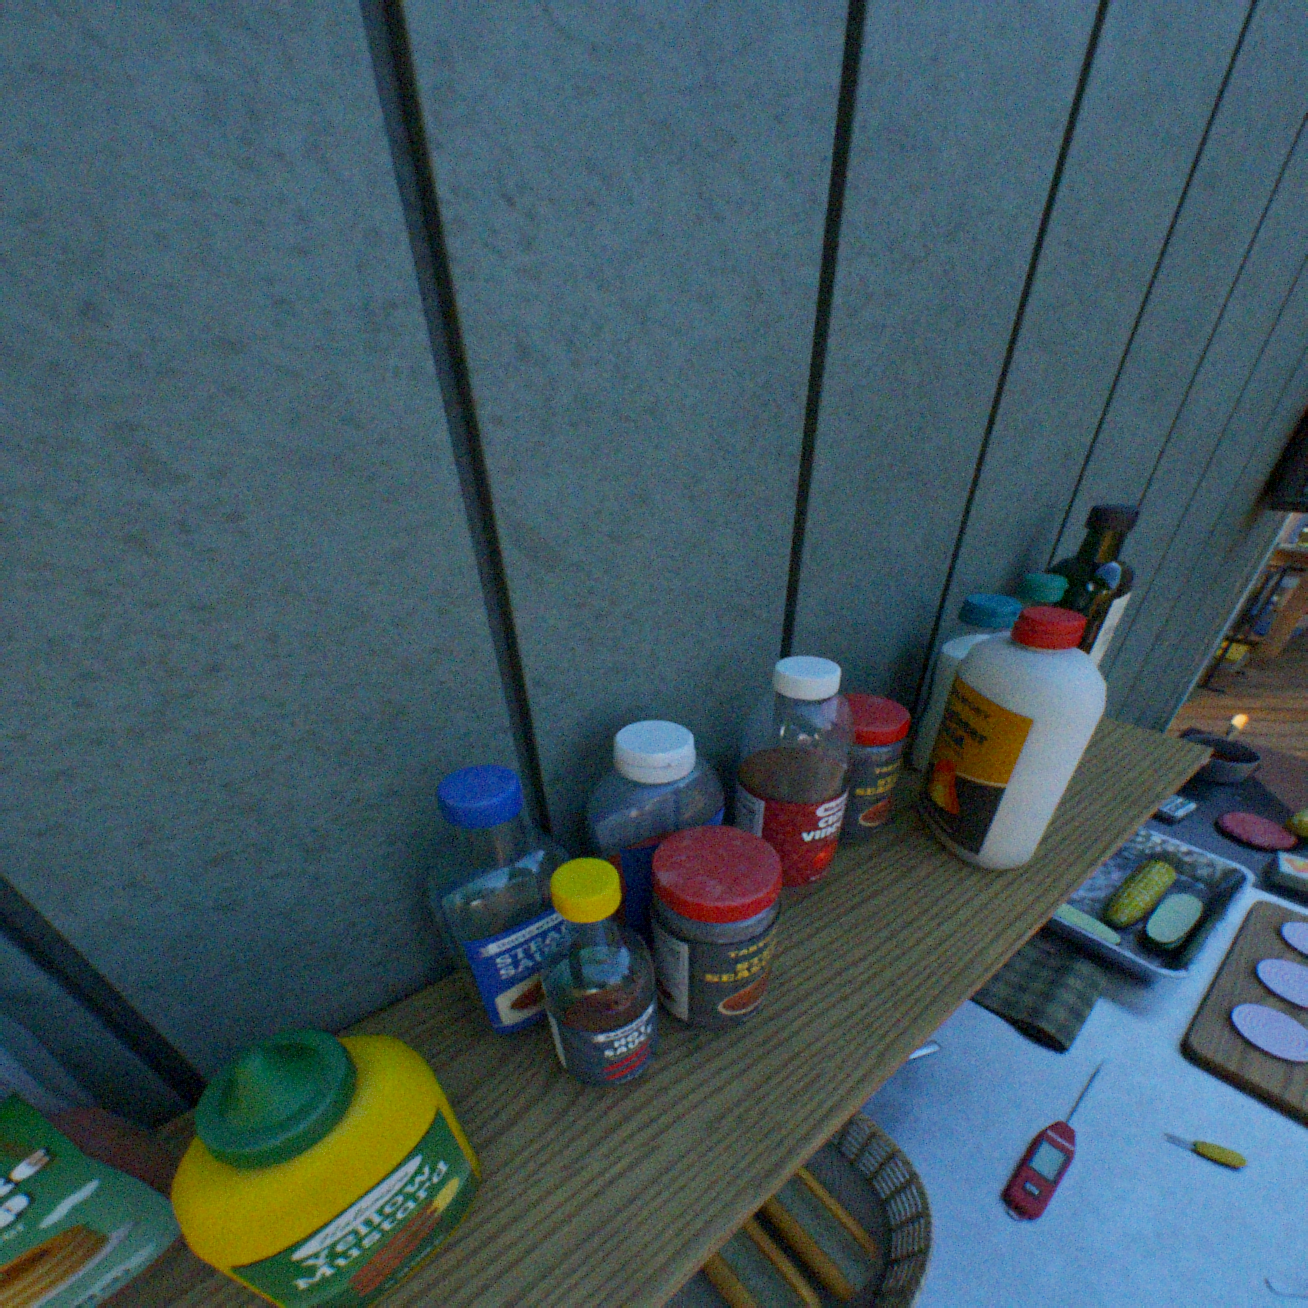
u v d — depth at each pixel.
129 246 0.167
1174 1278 0.553
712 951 0.288
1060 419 0.524
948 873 0.450
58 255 0.160
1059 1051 0.746
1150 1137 0.658
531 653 0.307
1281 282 0.685
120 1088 0.281
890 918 0.412
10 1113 0.186
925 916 0.413
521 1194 0.272
